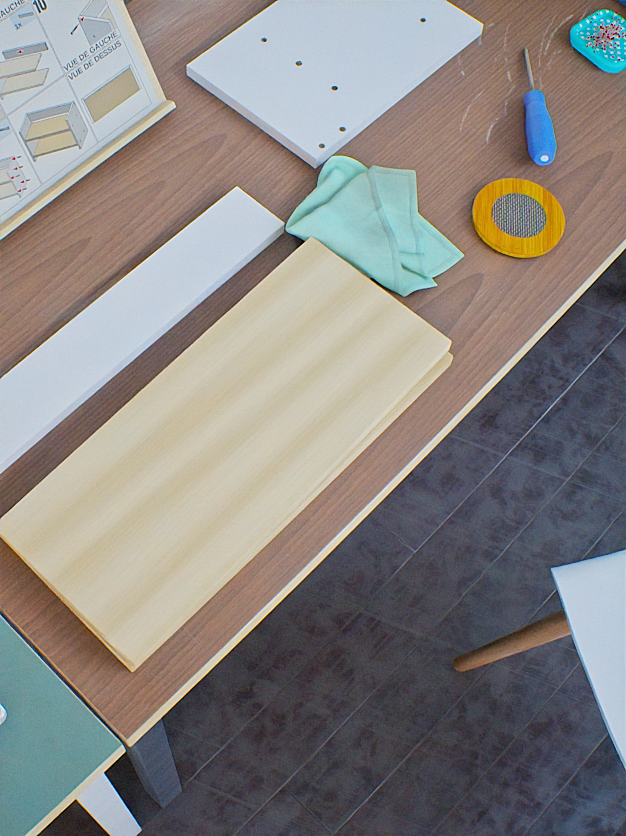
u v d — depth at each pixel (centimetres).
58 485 100.5
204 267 113.2
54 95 115.9
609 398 192.3
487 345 110.1
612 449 187.7
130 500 99.7
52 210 119.1
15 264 115.9
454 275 114.1
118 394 108.4
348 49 127.4
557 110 124.7
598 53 126.9
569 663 170.4
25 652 96.5
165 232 117.4
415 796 161.5
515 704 167.6
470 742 165.1
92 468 101.2
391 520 182.7
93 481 100.6
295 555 100.3
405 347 106.5
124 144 121.7
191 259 113.7
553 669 170.0
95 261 115.8
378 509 183.7
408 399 105.7
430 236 116.2
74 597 95.5
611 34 127.1
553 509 182.8
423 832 158.9
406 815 160.2
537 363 196.0
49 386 107.2
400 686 169.6
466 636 173.1
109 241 117.0
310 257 111.6
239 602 98.3
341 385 104.7
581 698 167.7
